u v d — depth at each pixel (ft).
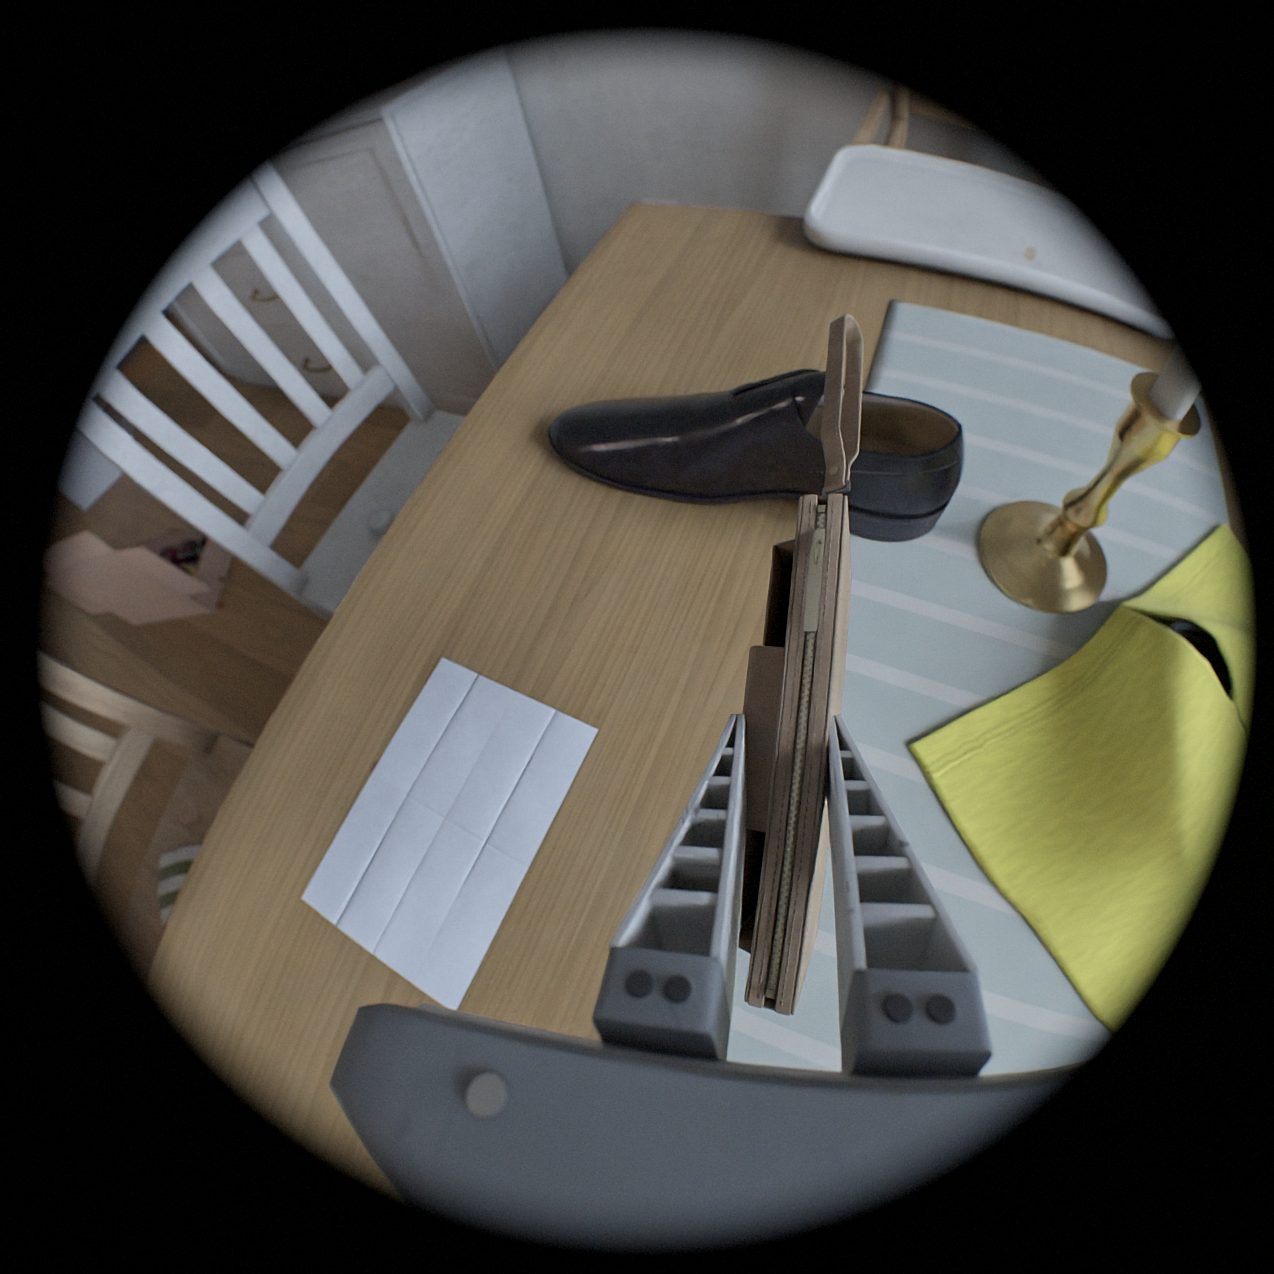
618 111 3.133
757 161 3.150
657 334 1.550
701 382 1.440
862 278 1.550
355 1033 0.244
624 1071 0.214
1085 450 1.188
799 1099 0.193
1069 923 0.789
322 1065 0.878
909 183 1.694
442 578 1.290
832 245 1.565
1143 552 1.061
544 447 1.420
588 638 1.168
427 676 1.185
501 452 1.436
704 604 1.163
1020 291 1.454
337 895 1.009
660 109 3.038
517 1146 0.191
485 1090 0.210
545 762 1.065
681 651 1.125
